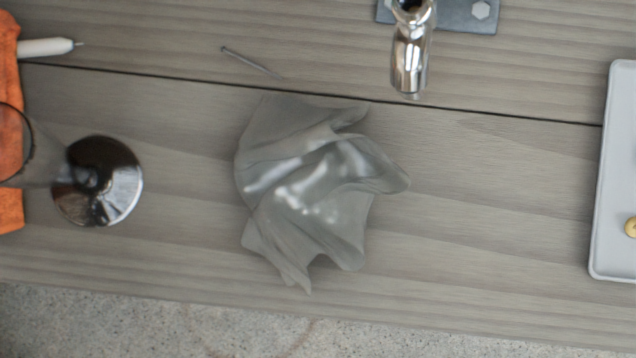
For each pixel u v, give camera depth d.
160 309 1.651
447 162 0.875
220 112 0.879
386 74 0.884
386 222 0.868
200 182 0.871
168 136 0.876
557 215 0.870
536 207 0.871
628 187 0.869
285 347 1.644
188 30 0.888
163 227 0.866
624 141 0.874
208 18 0.889
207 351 1.643
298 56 0.885
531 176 0.874
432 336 1.648
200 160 0.874
